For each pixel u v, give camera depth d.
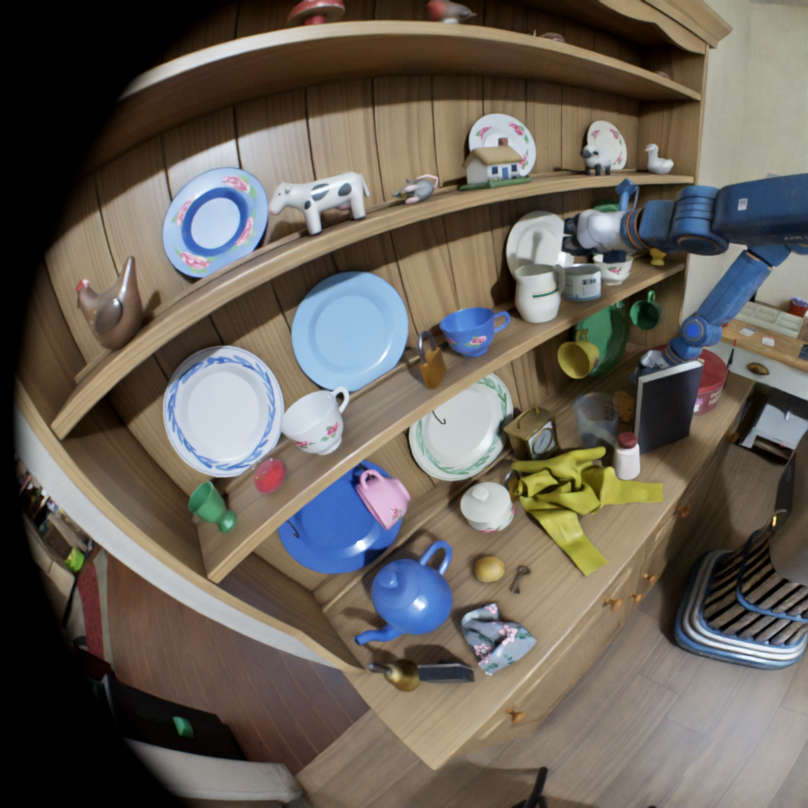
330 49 0.118
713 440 0.873
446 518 0.670
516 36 0.234
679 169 0.752
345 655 0.384
